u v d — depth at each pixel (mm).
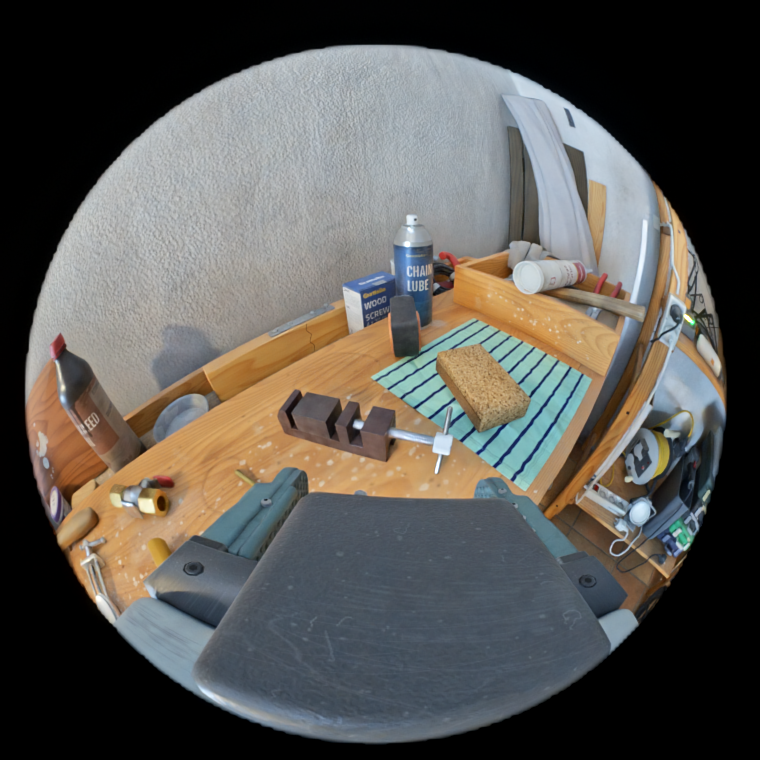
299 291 505
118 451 271
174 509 229
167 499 228
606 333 293
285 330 436
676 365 620
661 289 540
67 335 224
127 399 361
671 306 296
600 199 585
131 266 275
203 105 164
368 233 531
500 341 396
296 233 439
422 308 407
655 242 485
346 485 249
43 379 186
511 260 529
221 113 207
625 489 766
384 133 405
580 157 514
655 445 618
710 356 239
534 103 401
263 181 344
